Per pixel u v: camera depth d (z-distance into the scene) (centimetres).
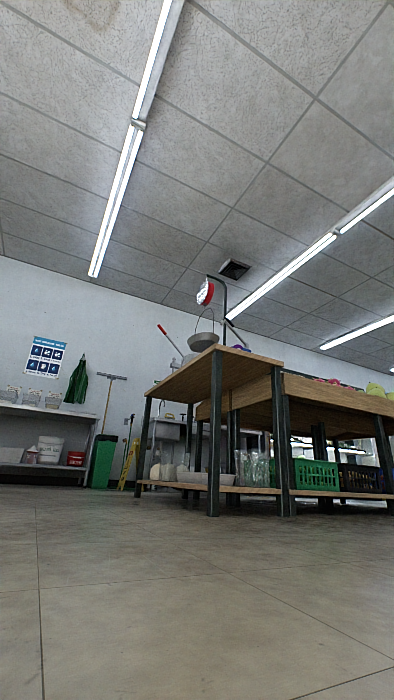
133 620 33.4
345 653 29.2
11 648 26.8
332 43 210.3
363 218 344.3
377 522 152.4
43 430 387.1
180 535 85.9
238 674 25.0
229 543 78.6
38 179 320.3
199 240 389.3
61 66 230.2
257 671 25.6
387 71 222.6
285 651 28.9
